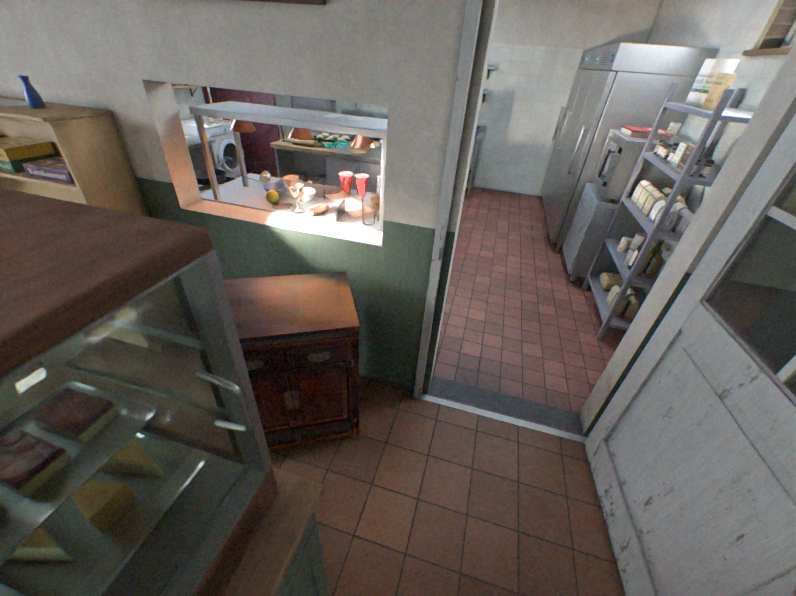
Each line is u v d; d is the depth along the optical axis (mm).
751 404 1022
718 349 1172
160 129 1755
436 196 1535
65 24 1573
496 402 2223
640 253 2390
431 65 1277
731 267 1196
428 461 1868
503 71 5023
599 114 3238
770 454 958
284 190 2194
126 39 1534
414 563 1488
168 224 429
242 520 664
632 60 2975
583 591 1447
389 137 1455
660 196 2457
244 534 682
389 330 2040
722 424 1119
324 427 1834
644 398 1546
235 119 1791
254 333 1394
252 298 1585
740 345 1098
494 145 5575
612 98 3149
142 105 1688
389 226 1675
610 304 2898
